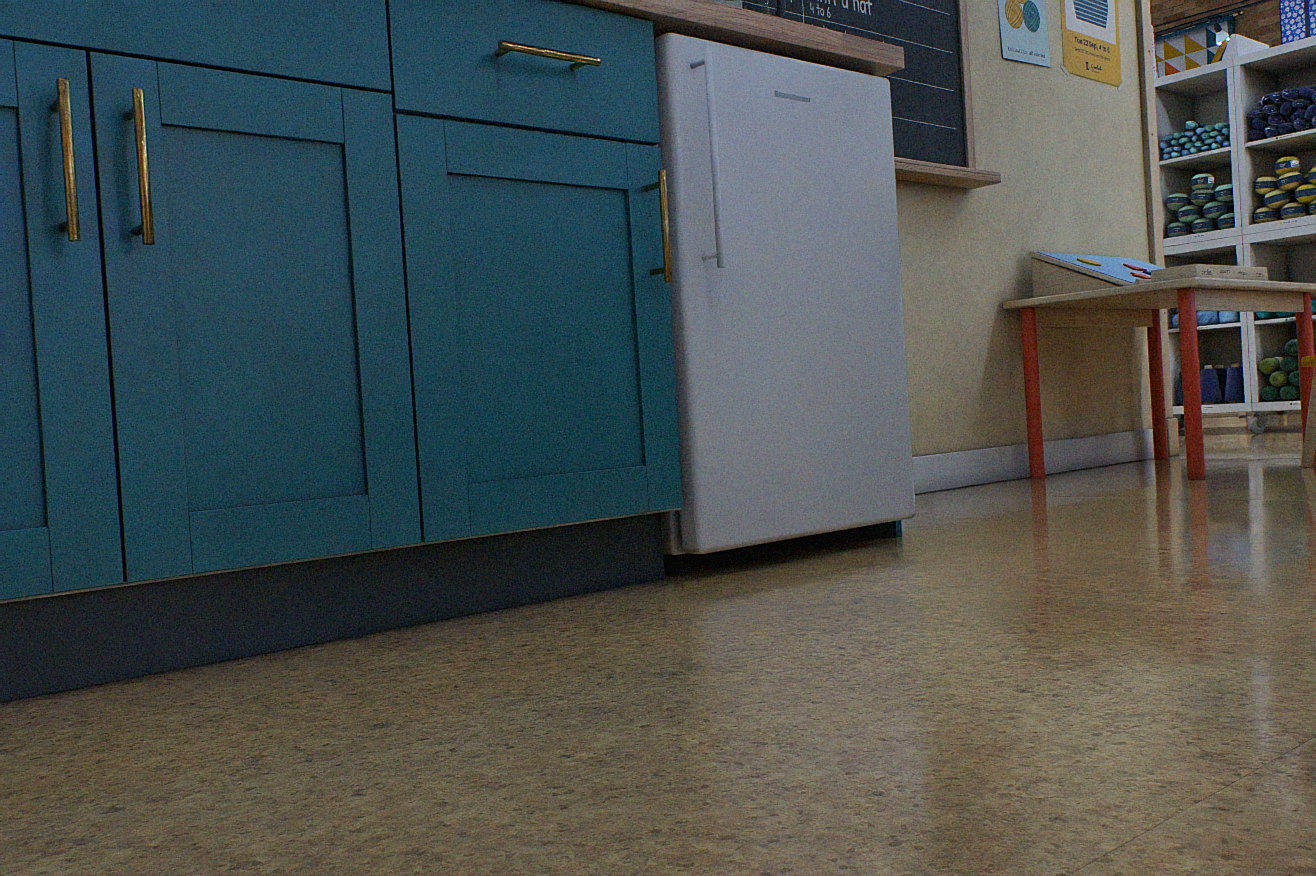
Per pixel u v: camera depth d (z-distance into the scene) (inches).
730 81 73.76
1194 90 215.08
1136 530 81.89
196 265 52.96
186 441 52.43
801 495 76.78
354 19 58.01
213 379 53.29
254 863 28.79
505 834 29.64
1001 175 135.42
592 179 67.29
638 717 40.13
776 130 76.33
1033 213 139.50
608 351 68.04
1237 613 51.36
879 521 81.95
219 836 30.90
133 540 50.56
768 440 74.96
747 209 74.38
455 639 56.81
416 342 59.65
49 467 48.54
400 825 30.82
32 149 48.52
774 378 75.49
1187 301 118.76
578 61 64.88
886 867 26.06
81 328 49.49
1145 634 48.26
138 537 50.69
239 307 54.16
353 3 58.01
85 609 51.36
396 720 41.86
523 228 64.48
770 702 41.03
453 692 45.64
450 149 61.30
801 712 39.45
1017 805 29.42
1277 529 77.89
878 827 28.50
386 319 58.60
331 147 57.34
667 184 71.34
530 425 64.36
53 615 50.54
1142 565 66.26
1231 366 205.37
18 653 49.64
